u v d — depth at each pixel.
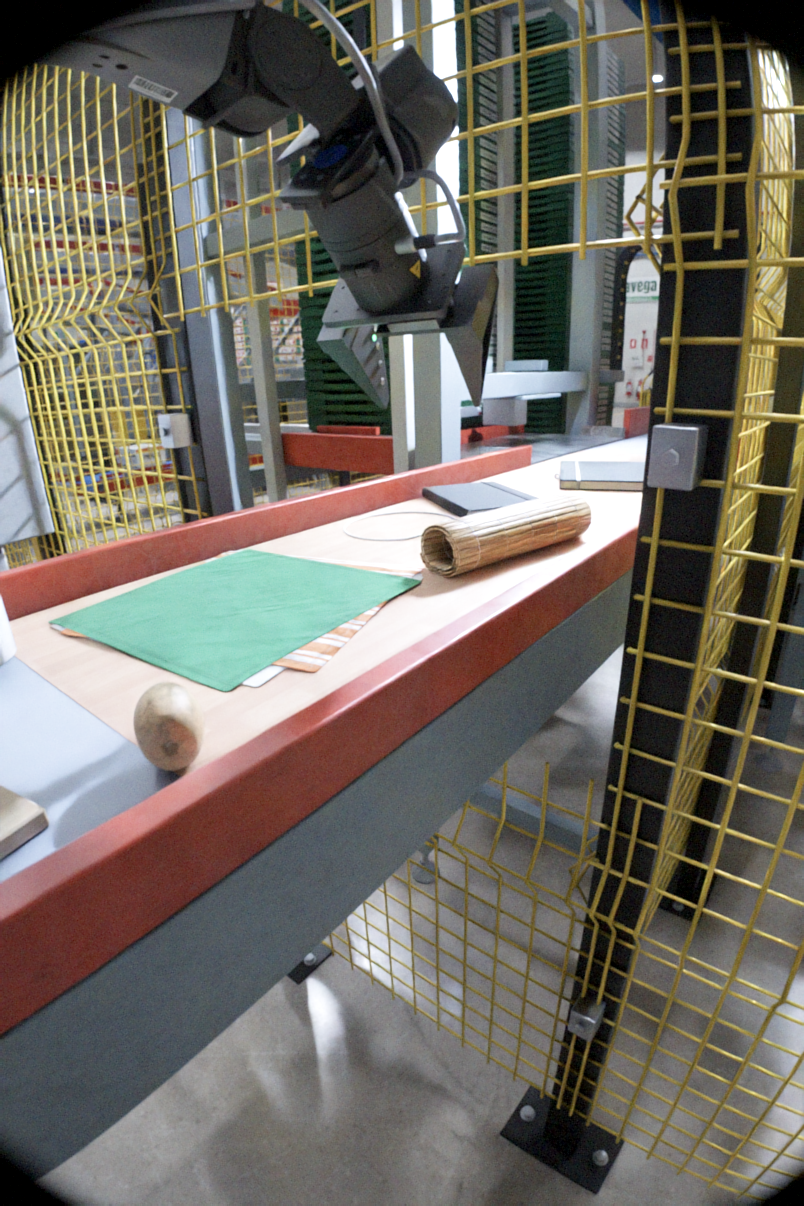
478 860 1.466
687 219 0.372
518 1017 0.784
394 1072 0.989
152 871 0.232
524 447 1.334
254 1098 0.944
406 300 0.415
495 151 1.639
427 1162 0.845
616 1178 0.799
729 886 1.341
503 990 1.136
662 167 0.366
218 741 0.363
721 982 1.112
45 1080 0.206
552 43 1.840
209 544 0.739
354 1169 0.836
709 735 1.143
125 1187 0.780
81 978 0.214
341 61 0.474
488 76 1.529
